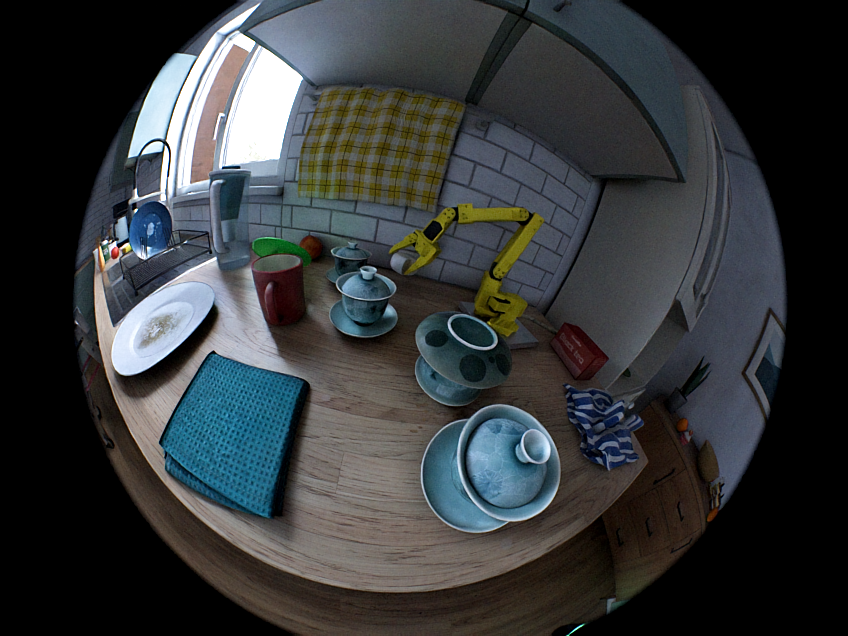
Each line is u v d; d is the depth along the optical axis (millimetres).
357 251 354
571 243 499
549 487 71
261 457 77
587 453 146
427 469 119
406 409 183
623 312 314
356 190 354
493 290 330
